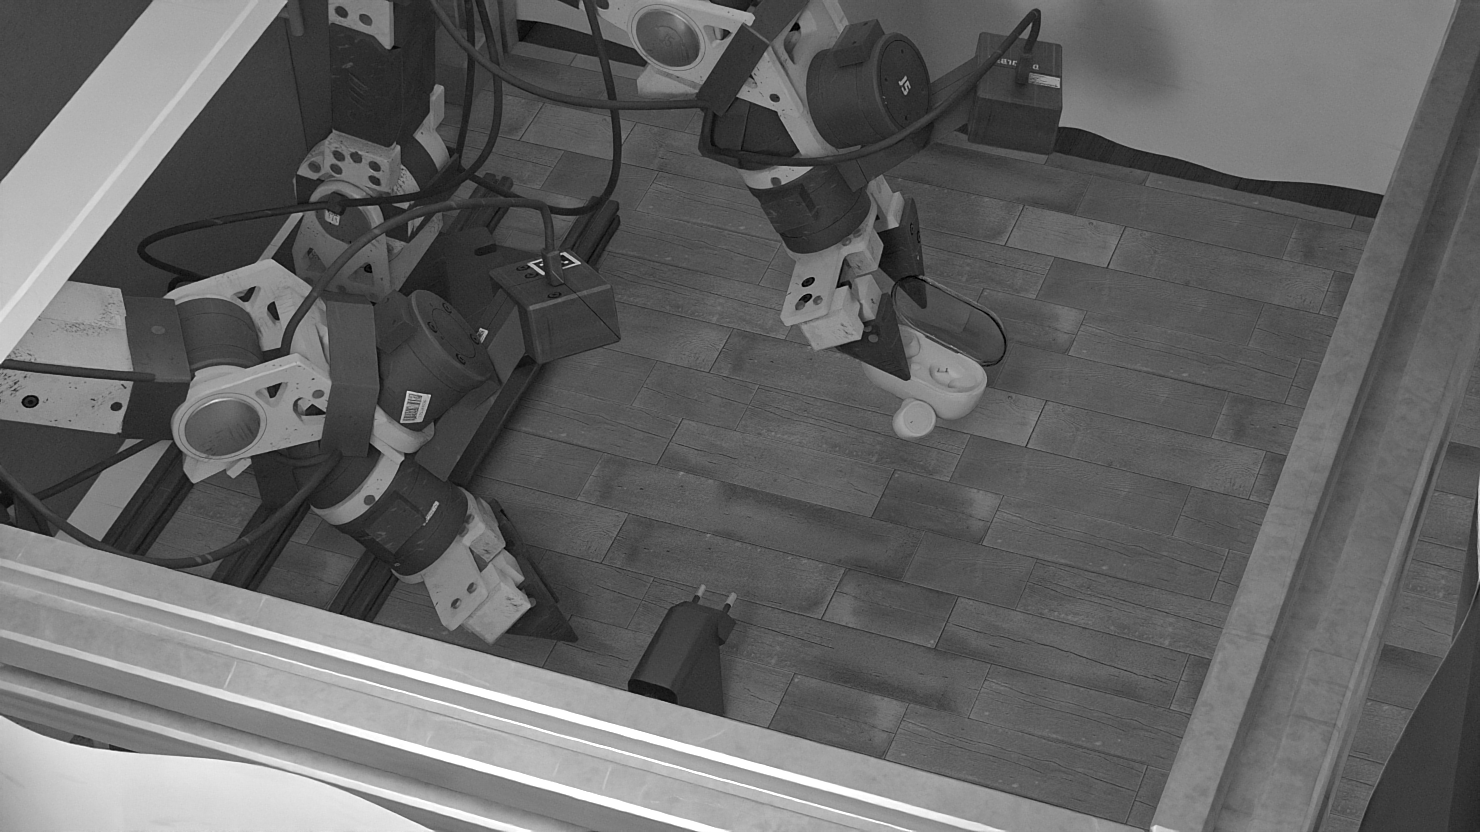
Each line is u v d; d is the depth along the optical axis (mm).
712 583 1881
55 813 928
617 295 2067
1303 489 954
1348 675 901
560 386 2008
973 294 2054
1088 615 1850
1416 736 902
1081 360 2005
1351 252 2068
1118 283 2056
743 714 1807
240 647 938
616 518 1923
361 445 1567
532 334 1615
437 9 1660
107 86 1093
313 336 1578
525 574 1648
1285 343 2009
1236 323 2024
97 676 930
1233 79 2076
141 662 923
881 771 883
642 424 1980
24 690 951
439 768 897
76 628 934
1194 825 865
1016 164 2146
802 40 1729
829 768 884
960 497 1923
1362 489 965
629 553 1901
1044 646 1835
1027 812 870
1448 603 1846
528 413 1991
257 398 1539
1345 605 920
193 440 1543
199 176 2992
